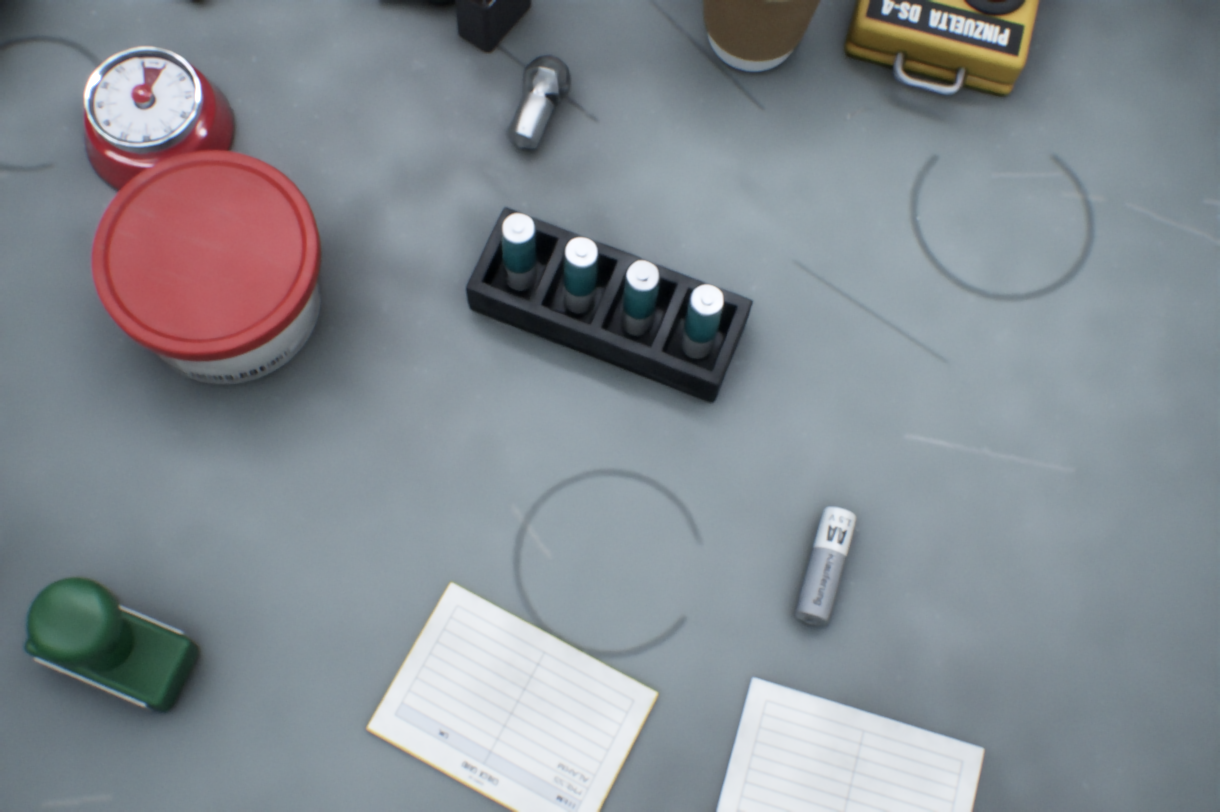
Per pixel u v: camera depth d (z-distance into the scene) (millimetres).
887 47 715
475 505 648
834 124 719
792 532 649
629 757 614
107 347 668
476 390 666
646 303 638
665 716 620
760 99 722
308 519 644
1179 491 661
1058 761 619
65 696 615
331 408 661
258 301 620
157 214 632
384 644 626
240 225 631
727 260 692
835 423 667
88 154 693
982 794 613
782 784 609
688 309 633
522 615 632
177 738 610
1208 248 703
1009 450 665
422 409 662
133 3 729
